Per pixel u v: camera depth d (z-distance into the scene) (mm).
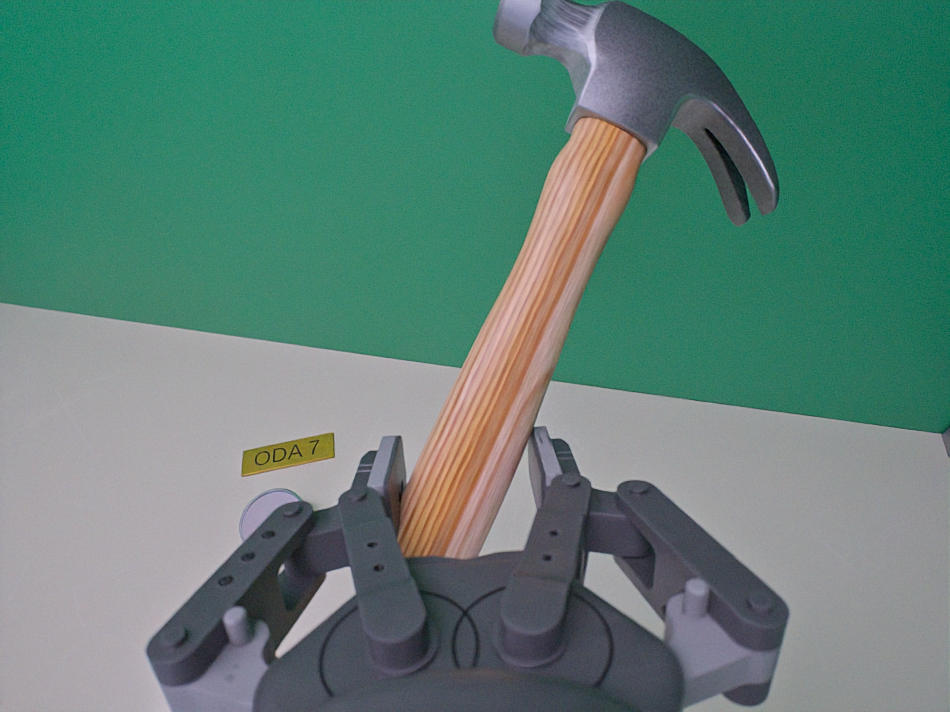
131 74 394
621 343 496
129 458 548
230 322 635
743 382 495
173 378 620
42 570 468
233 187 464
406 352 592
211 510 500
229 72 375
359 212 452
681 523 131
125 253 581
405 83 353
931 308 377
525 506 476
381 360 608
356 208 450
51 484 533
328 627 106
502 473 177
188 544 478
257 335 642
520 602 100
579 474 156
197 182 469
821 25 263
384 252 482
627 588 420
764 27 273
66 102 430
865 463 467
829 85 285
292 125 400
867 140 302
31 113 448
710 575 112
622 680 90
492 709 60
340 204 450
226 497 508
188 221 513
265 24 341
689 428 512
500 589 114
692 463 487
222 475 525
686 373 505
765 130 316
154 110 417
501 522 468
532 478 187
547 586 103
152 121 426
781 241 372
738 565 114
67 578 462
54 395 621
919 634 367
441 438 177
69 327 705
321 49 347
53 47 387
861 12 252
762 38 277
